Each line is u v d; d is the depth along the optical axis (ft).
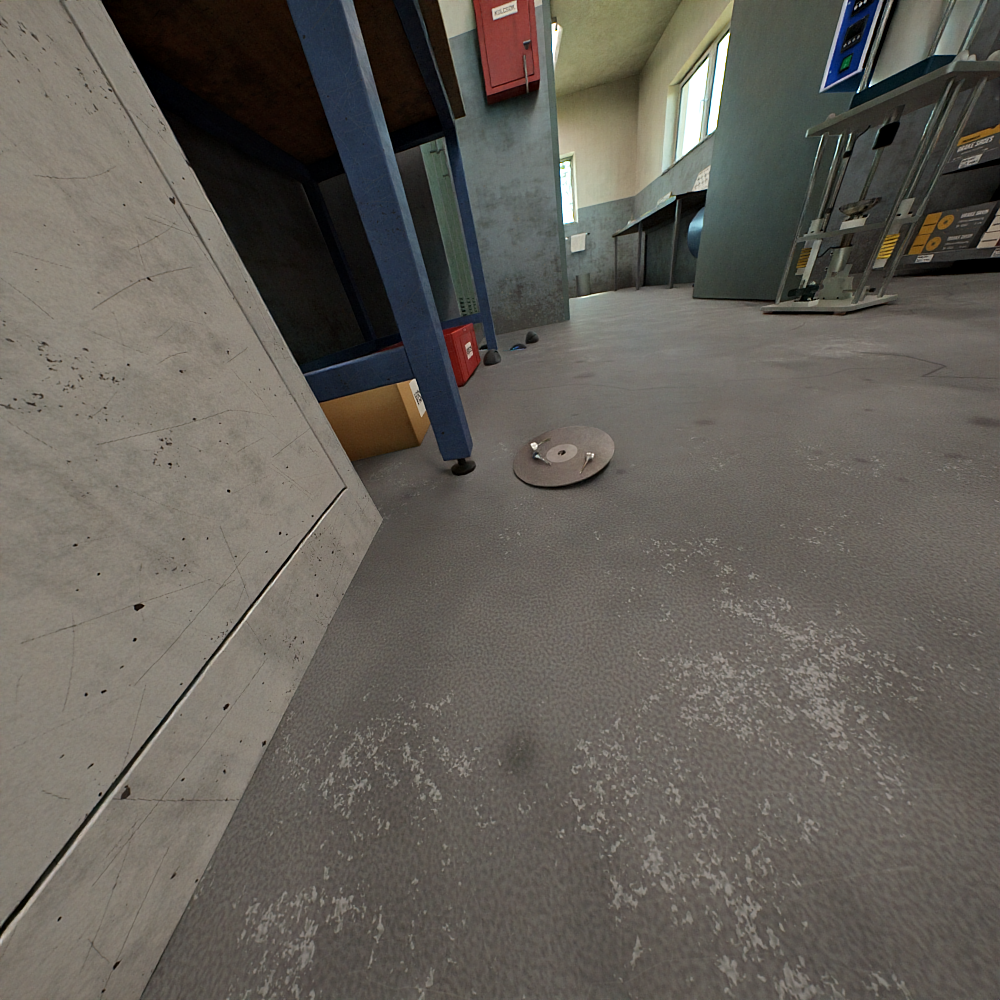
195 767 0.493
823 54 2.888
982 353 1.527
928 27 1.876
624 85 12.967
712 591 0.736
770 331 2.791
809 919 0.329
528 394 2.431
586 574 0.871
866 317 2.632
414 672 0.728
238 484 0.668
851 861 0.356
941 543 0.687
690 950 0.331
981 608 0.553
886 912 0.318
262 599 0.689
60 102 0.402
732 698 0.544
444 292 4.176
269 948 0.392
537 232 5.788
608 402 1.948
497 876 0.420
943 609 0.570
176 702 0.495
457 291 4.398
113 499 0.442
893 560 0.683
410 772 0.554
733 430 1.357
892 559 0.685
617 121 13.790
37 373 0.371
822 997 0.286
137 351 0.491
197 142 2.066
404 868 0.444
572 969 0.338
